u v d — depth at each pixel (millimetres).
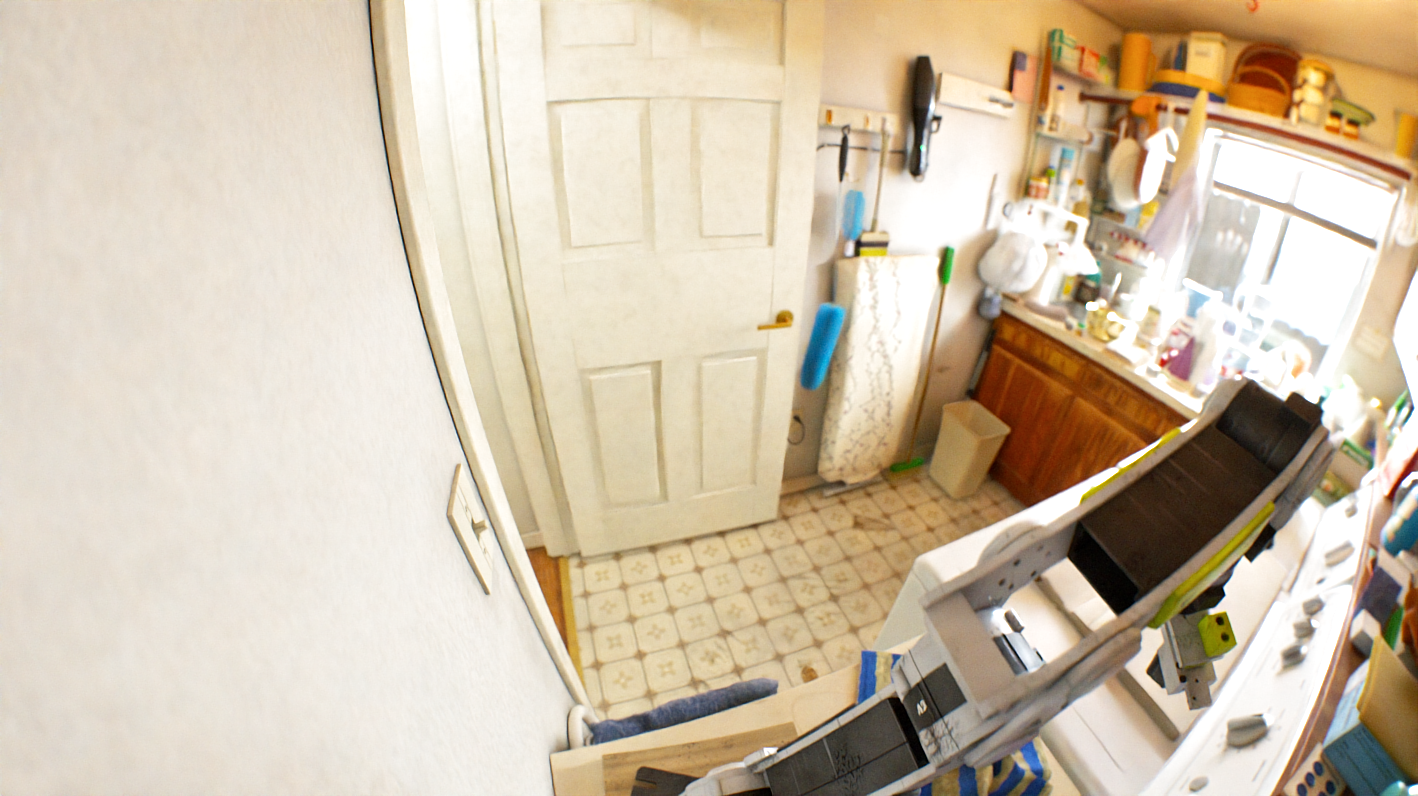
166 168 82
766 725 501
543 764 423
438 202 1111
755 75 1068
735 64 1041
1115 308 1794
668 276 1308
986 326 2043
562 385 1392
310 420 172
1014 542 192
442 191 1100
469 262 1226
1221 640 210
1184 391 1220
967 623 180
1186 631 243
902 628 778
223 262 116
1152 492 177
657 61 992
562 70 945
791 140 1187
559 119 1015
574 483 1601
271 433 141
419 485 299
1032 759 412
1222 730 342
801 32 1028
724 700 567
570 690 730
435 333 365
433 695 232
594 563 1799
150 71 65
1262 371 1087
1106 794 358
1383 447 542
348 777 126
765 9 984
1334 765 143
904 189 1533
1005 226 1764
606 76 981
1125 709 445
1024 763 408
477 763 258
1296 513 683
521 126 988
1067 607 599
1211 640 218
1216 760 301
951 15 1214
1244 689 381
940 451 2150
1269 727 270
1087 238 1858
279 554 132
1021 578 206
